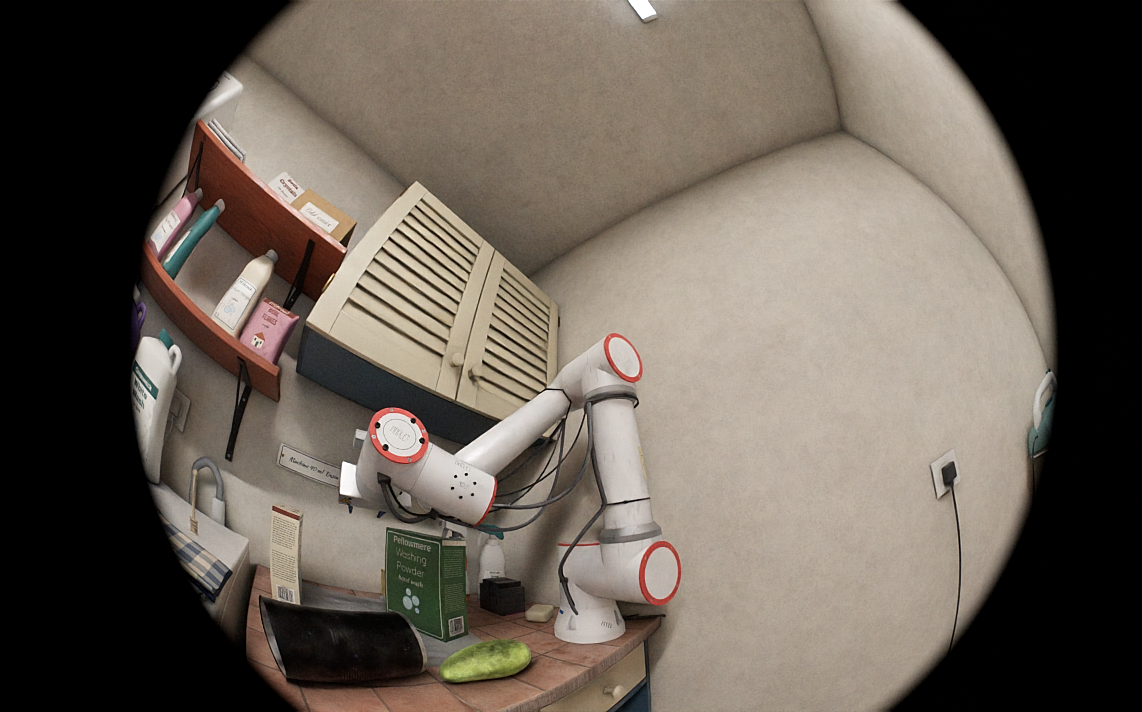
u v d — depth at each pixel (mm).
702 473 593
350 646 95
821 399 502
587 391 563
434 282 657
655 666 379
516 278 1002
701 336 764
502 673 190
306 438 444
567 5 455
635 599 338
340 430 541
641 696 321
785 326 628
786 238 726
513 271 999
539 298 1095
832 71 479
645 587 333
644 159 1021
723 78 684
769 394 584
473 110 774
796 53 487
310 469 419
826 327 556
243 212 249
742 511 499
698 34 536
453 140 862
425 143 841
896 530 261
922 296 388
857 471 385
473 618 424
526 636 364
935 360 328
